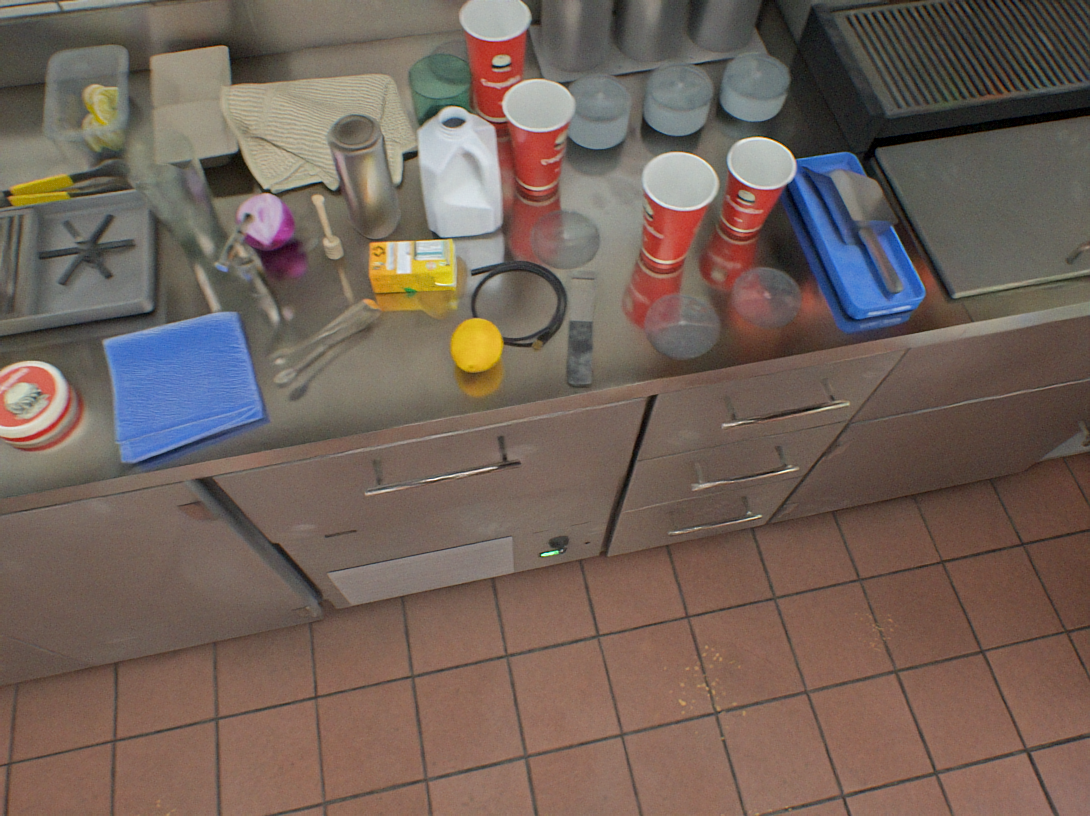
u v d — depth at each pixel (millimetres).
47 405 923
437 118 964
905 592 1785
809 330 1028
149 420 927
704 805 1583
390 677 1682
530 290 1048
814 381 1103
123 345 963
